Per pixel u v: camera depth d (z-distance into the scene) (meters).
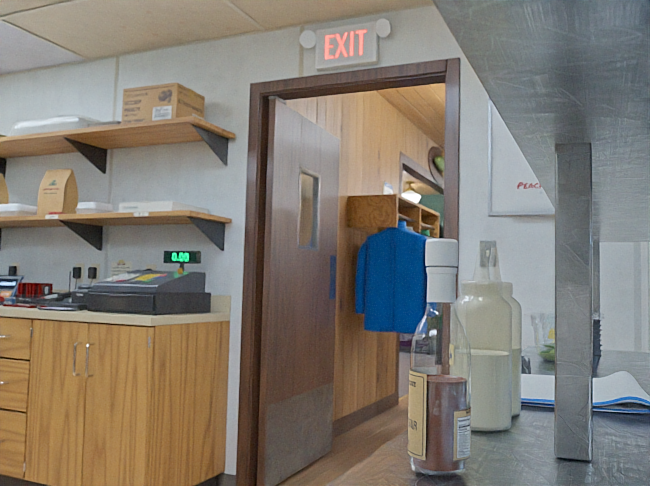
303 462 3.536
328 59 3.042
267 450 3.129
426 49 2.891
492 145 2.725
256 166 3.197
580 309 0.554
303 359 3.545
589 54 0.355
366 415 4.930
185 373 2.852
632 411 0.764
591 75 0.389
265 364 3.136
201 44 3.420
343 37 3.018
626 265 2.480
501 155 2.706
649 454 0.572
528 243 2.639
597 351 1.153
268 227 3.190
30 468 2.866
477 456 0.554
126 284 2.842
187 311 2.942
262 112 3.237
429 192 10.566
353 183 4.725
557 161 0.572
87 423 2.747
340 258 4.482
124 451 2.653
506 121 0.501
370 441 4.284
